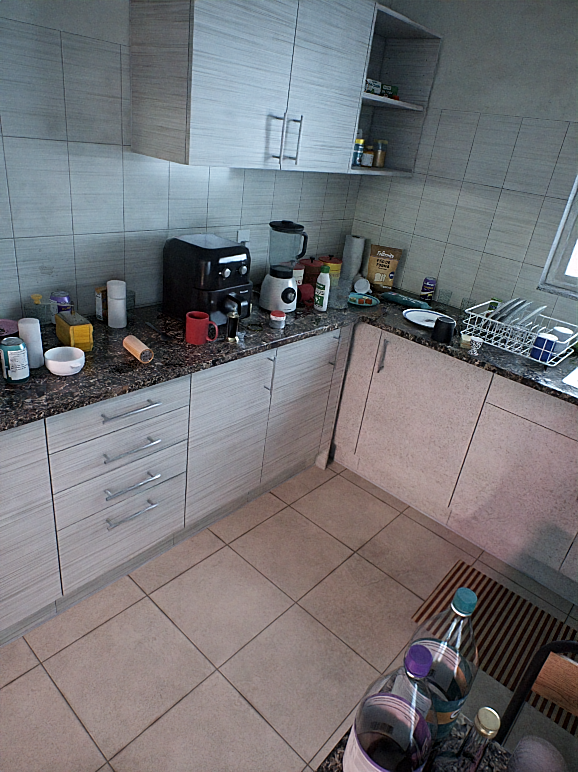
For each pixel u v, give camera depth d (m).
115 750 1.461
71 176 1.720
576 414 1.905
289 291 2.212
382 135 2.699
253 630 1.861
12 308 1.745
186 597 1.950
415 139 2.588
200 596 1.962
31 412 1.320
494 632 1.981
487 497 2.238
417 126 2.564
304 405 2.377
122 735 1.498
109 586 1.950
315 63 1.881
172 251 1.894
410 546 2.351
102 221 1.862
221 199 2.223
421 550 2.337
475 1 2.285
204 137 1.656
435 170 2.600
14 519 1.454
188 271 1.864
